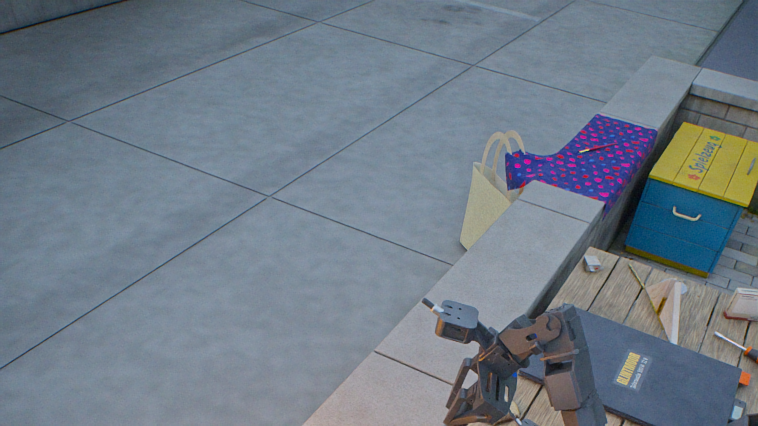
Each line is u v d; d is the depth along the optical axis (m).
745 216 3.560
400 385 1.615
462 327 0.751
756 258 3.263
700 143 3.150
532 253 2.085
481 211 2.871
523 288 1.948
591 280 2.001
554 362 0.749
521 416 1.572
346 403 1.556
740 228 3.461
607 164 2.582
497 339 0.777
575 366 0.725
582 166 2.550
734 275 3.136
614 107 3.006
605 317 1.876
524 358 0.776
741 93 3.288
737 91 3.304
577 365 0.730
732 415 1.614
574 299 1.924
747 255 3.275
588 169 2.536
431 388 1.617
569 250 2.119
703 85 3.321
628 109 3.004
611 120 2.893
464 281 1.945
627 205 3.171
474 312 0.772
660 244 3.066
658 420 1.576
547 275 2.007
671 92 3.208
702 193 2.819
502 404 0.773
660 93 3.185
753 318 1.921
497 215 2.767
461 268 1.991
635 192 3.249
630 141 2.755
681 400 1.632
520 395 1.621
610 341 1.770
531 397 1.620
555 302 1.905
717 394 1.660
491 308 1.865
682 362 1.736
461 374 0.856
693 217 2.913
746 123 3.353
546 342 0.739
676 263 3.114
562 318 0.725
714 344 1.835
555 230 2.197
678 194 2.878
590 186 2.439
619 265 2.073
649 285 2.010
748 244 3.358
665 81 3.310
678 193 2.875
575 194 2.387
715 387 1.678
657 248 3.085
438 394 1.605
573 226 2.226
